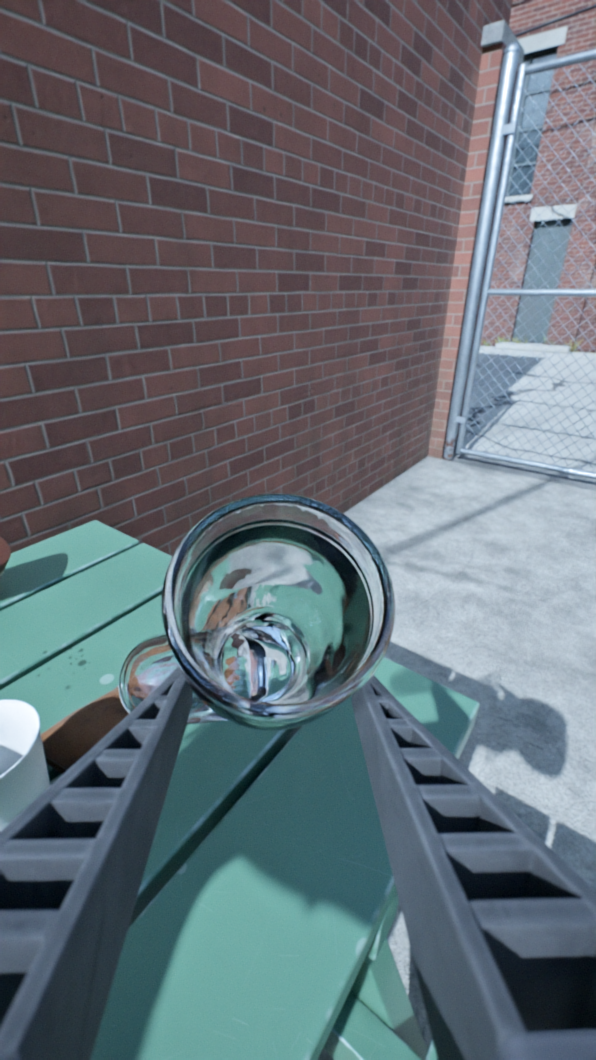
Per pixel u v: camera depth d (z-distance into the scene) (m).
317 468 2.164
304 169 1.564
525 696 1.389
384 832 0.084
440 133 2.228
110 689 0.496
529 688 1.416
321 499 2.275
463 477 2.987
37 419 1.088
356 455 2.446
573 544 2.208
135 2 1.013
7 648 0.553
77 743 0.416
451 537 2.271
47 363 1.072
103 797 0.070
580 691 1.406
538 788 1.134
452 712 0.469
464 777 0.077
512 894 0.063
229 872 0.341
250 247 1.468
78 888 0.054
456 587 1.893
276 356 1.712
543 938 0.052
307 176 1.585
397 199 2.082
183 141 1.190
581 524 2.394
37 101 0.920
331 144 1.637
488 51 2.328
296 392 1.871
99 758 0.080
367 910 0.320
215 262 1.375
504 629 1.661
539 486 2.851
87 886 0.055
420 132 2.083
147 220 1.171
